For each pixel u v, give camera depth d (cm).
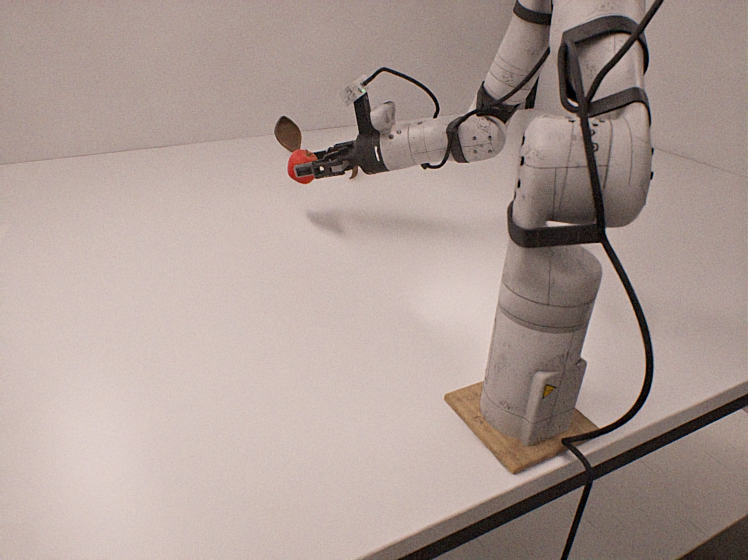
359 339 77.4
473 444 61.2
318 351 74.9
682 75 148.5
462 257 99.2
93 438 60.8
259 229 107.3
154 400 66.1
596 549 115.4
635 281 93.1
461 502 54.7
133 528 51.5
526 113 192.0
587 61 54.0
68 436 60.9
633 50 51.4
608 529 119.5
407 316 82.6
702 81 144.2
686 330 81.1
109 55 135.4
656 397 68.5
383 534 51.5
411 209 117.4
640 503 125.4
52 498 54.1
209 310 82.8
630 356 75.5
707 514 123.3
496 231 108.9
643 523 121.0
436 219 113.2
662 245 105.2
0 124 131.9
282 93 159.0
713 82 141.8
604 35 52.7
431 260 98.0
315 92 163.3
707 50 141.4
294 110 162.9
